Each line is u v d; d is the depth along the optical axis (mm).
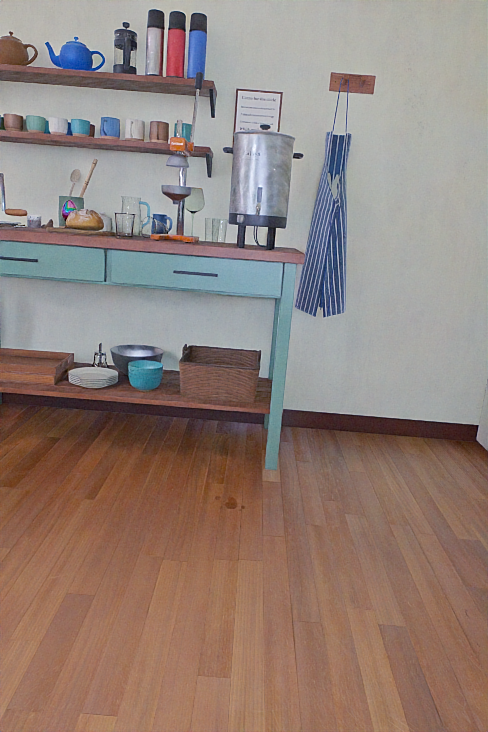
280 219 2171
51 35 2534
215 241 2729
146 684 1238
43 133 2495
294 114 2586
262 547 1804
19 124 2462
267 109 2572
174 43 2377
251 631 1426
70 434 2598
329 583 1646
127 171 2663
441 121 2577
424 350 2829
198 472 2309
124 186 2680
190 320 2824
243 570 1676
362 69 2535
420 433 2917
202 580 1613
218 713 1179
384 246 2715
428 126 2584
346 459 2565
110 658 1302
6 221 2641
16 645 1318
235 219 2172
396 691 1274
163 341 2852
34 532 1786
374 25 2492
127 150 2598
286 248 2568
